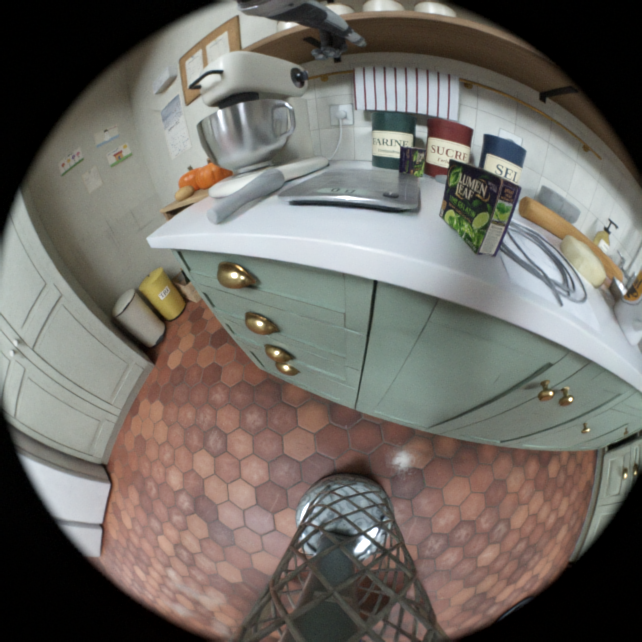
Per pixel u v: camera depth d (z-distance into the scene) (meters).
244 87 0.146
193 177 0.533
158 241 0.268
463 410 0.395
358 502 0.498
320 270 0.231
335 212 0.189
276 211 0.208
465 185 0.118
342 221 0.172
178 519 0.451
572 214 0.176
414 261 0.130
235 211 0.237
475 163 0.356
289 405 0.924
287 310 0.339
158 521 0.390
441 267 0.124
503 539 0.267
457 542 0.370
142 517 0.357
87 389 0.493
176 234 0.230
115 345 0.726
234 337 0.654
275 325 0.430
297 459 0.755
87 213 0.431
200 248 0.228
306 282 0.271
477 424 0.419
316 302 0.297
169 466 0.657
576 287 0.105
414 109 0.280
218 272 0.304
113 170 0.463
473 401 0.341
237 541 0.448
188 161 0.674
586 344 0.077
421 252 0.134
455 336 0.228
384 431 0.814
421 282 0.141
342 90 0.312
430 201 0.217
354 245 0.143
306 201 0.203
